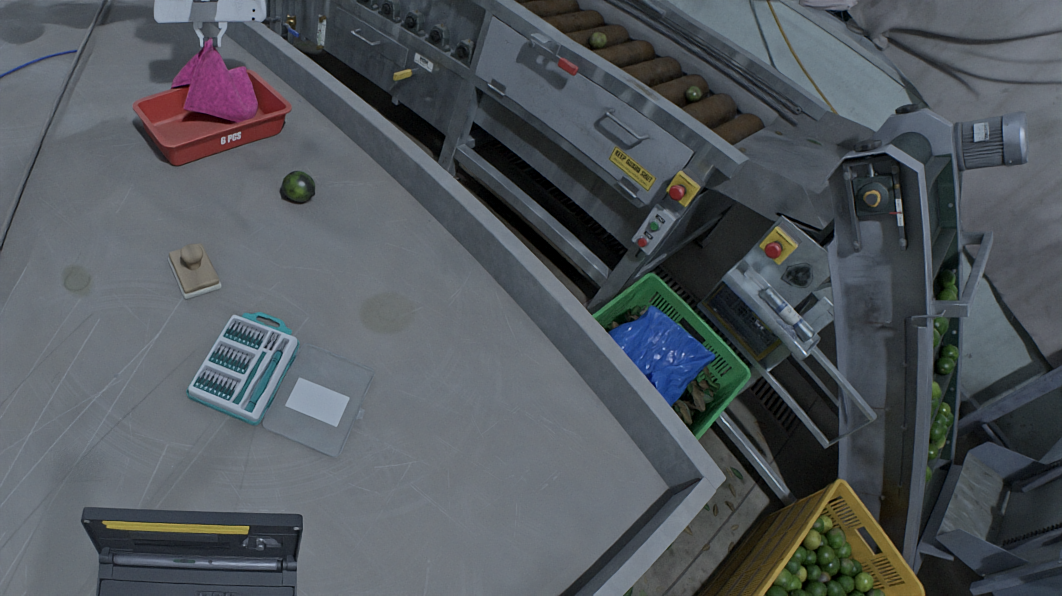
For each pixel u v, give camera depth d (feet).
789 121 4.509
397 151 3.041
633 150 4.195
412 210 3.079
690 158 3.913
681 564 4.455
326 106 3.413
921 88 4.135
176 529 1.947
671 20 5.007
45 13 4.341
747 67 4.579
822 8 4.732
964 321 4.877
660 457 2.313
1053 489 2.782
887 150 2.507
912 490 3.201
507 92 5.011
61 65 3.859
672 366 4.152
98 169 3.240
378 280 2.835
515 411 2.504
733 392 4.103
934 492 3.780
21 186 3.107
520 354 2.645
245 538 2.031
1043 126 3.189
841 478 3.836
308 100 3.554
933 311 2.685
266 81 3.687
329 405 2.503
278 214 3.044
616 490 2.327
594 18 5.615
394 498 2.319
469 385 2.563
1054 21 2.659
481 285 2.836
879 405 3.398
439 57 5.484
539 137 5.195
